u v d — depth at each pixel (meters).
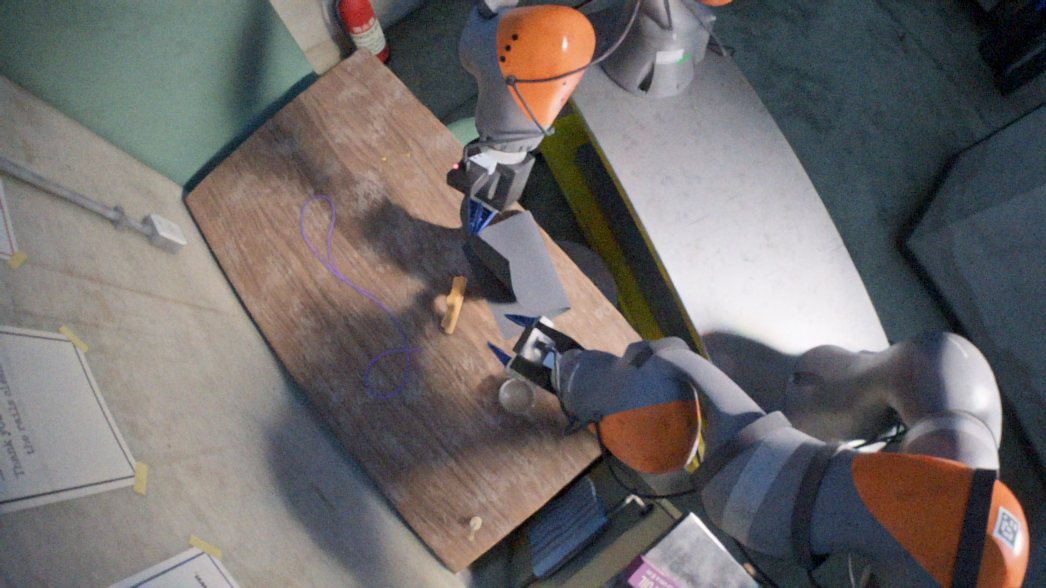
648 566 0.703
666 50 0.917
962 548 0.241
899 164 1.822
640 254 1.400
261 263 0.981
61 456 0.306
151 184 0.905
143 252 0.703
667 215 1.001
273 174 1.020
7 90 0.498
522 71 0.515
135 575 0.298
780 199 1.011
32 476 0.263
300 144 1.033
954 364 0.524
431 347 0.951
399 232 0.994
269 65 1.017
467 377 0.941
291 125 1.043
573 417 0.635
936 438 0.411
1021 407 1.496
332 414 0.925
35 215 0.452
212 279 0.926
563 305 0.914
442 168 1.020
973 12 2.060
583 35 0.504
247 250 0.986
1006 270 1.269
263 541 0.504
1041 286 1.152
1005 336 1.419
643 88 1.045
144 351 0.544
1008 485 1.542
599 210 1.529
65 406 0.347
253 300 0.966
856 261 1.734
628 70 1.006
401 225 0.996
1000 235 1.221
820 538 0.346
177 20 0.723
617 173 1.017
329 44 1.754
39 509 0.252
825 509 0.346
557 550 0.893
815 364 0.885
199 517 0.433
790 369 0.942
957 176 1.642
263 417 0.741
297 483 0.684
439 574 0.850
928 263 1.632
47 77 0.575
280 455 0.702
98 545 0.285
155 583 0.311
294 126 1.042
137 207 0.776
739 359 0.947
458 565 0.872
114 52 0.660
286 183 1.015
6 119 0.469
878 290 1.712
